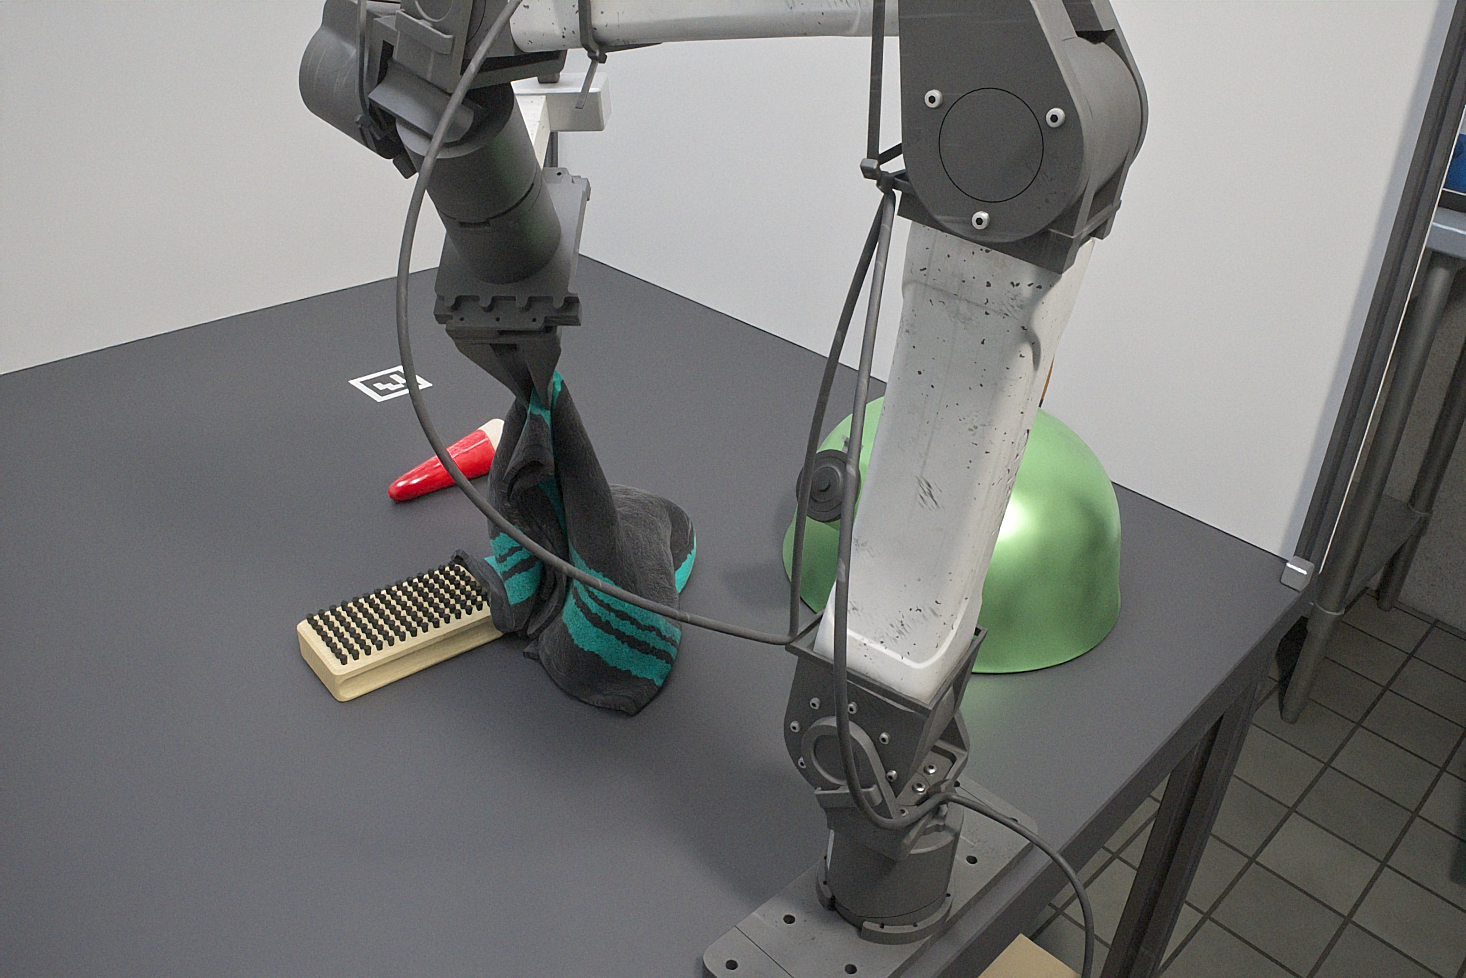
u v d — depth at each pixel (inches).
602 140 53.36
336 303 49.62
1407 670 80.93
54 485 34.61
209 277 46.37
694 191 49.83
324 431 38.82
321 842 22.81
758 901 22.24
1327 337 31.90
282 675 27.38
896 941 20.88
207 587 30.37
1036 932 58.98
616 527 27.21
